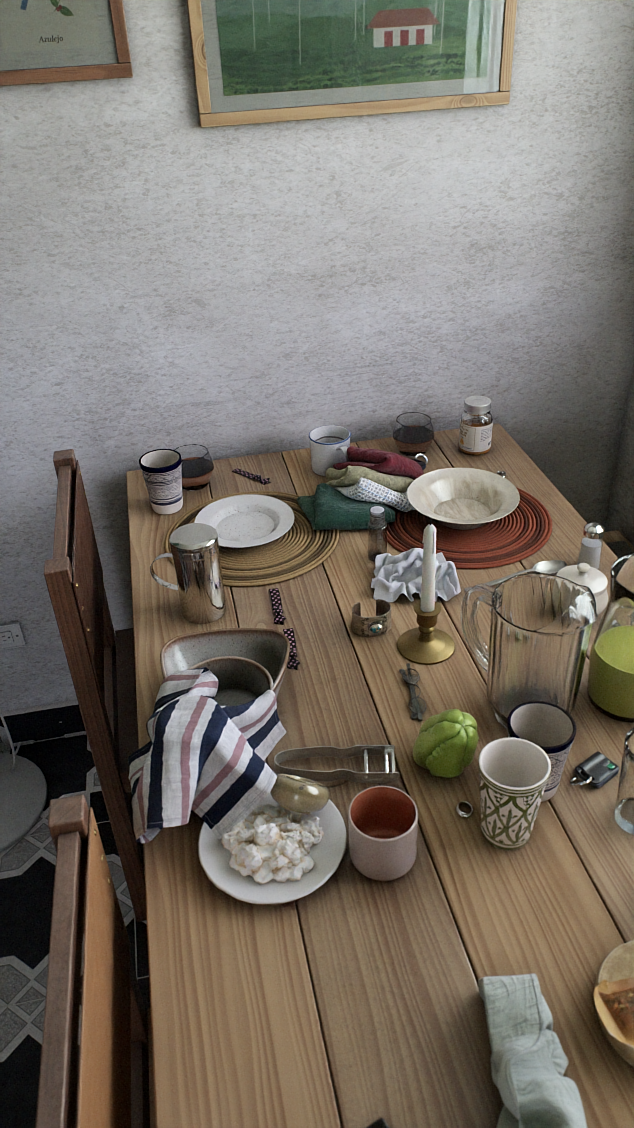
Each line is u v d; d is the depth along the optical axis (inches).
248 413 74.81
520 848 41.33
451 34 61.37
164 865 41.38
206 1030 34.89
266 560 61.91
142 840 41.76
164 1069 33.72
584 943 37.26
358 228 68.08
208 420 74.47
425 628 52.49
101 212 63.80
